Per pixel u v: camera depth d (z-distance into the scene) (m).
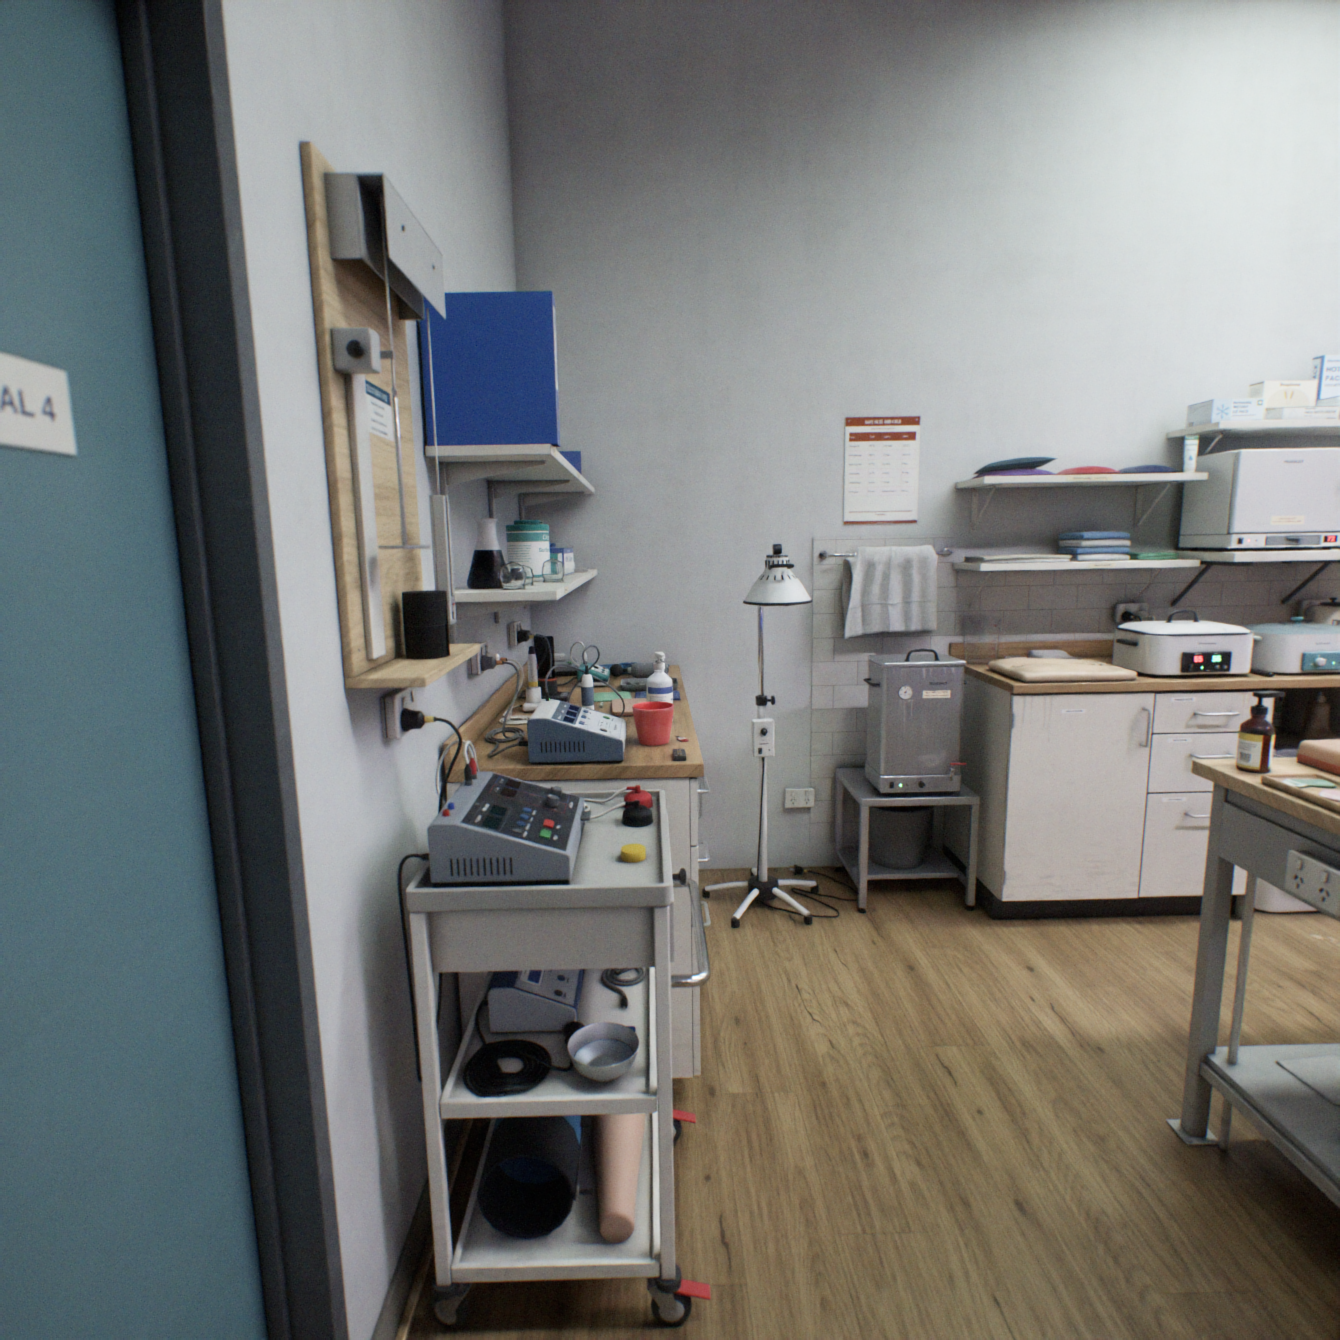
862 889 3.003
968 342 3.117
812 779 3.387
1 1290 0.690
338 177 1.182
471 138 2.306
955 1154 1.831
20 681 0.725
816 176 3.013
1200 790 2.808
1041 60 2.960
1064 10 2.934
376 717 1.412
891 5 2.924
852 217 3.038
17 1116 0.711
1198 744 2.780
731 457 3.175
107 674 0.841
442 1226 1.378
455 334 1.704
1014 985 2.515
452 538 1.986
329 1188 1.157
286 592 1.071
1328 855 1.464
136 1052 0.875
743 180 3.012
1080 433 3.178
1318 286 3.102
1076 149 3.010
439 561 1.539
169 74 0.897
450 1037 1.871
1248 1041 2.218
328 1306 1.158
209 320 0.940
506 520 2.752
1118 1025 2.300
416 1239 1.549
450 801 1.400
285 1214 1.133
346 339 1.195
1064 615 3.289
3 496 0.710
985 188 3.028
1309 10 2.945
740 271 3.063
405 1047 1.536
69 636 0.787
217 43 0.912
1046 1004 2.410
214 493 0.971
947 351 3.121
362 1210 1.299
